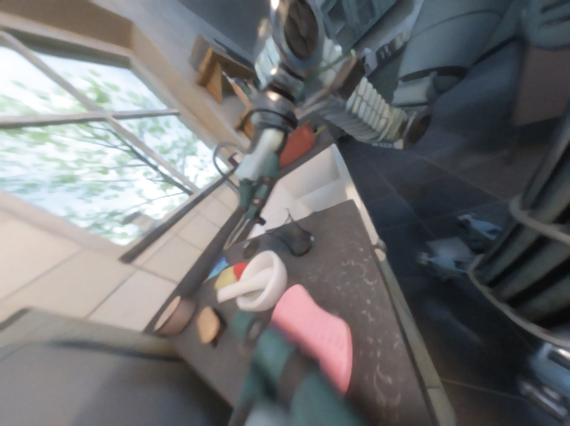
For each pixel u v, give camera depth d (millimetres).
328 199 787
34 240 276
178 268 452
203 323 253
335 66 151
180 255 471
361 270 164
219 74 902
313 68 136
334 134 3275
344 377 88
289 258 264
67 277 289
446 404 307
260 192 150
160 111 801
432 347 553
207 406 202
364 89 184
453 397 456
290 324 137
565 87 546
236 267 265
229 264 425
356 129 237
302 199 1015
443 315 592
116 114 619
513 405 393
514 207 294
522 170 759
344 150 2787
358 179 1753
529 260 293
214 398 228
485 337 495
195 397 215
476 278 439
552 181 223
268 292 176
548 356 322
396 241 938
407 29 2052
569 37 140
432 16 203
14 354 180
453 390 465
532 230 272
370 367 107
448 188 957
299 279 214
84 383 170
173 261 449
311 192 998
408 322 416
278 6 104
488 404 415
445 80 225
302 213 867
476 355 482
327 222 267
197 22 1263
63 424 115
